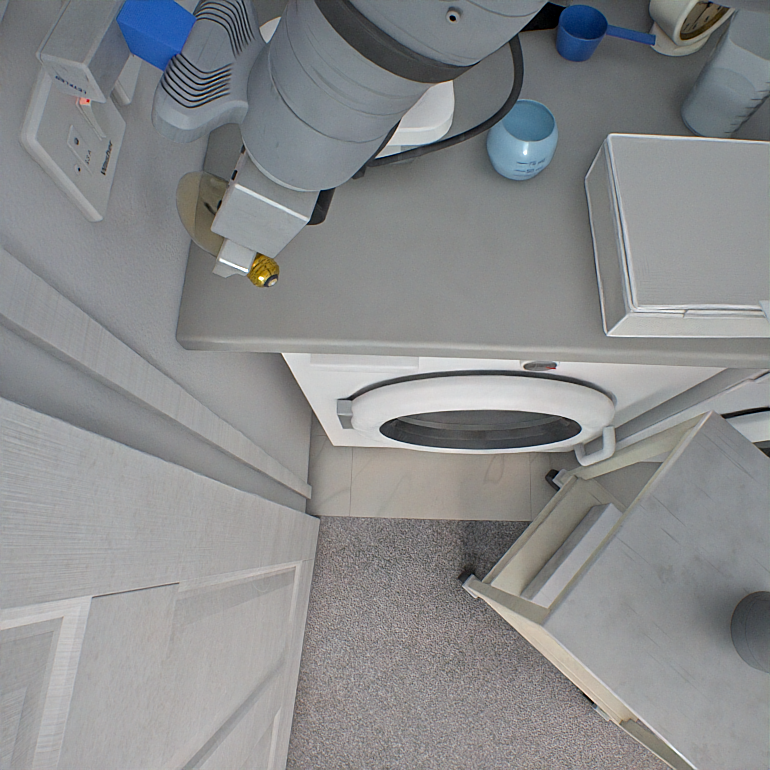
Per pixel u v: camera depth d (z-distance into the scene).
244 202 0.311
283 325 0.523
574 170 0.573
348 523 1.359
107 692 0.349
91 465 0.308
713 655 0.609
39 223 0.308
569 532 1.141
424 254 0.544
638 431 1.044
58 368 0.334
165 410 0.475
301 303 0.529
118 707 0.367
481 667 1.270
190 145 0.534
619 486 1.386
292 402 1.154
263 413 0.897
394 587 1.319
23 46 0.283
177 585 0.459
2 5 0.253
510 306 0.530
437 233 0.551
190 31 0.256
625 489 1.384
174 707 0.484
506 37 0.165
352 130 0.245
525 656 1.277
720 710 0.593
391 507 1.371
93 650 0.327
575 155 0.578
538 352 0.523
